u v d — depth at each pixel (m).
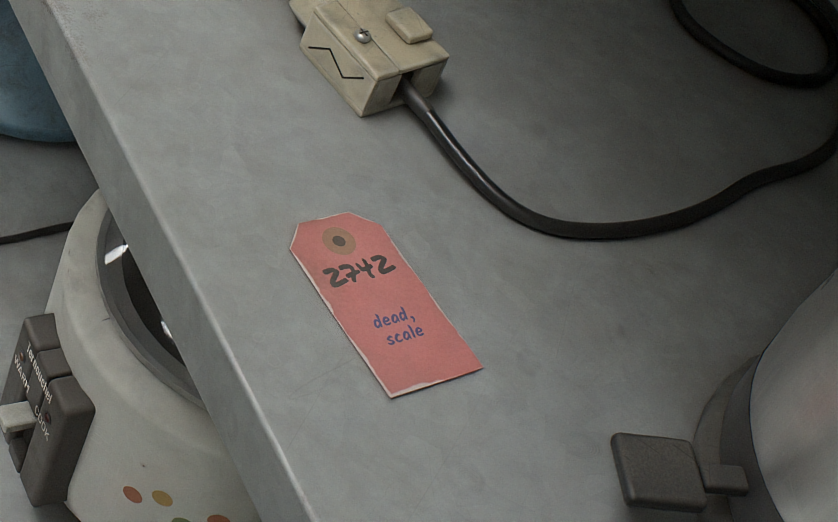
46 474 0.915
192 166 0.590
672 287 0.596
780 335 0.512
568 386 0.551
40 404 0.908
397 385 0.534
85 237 0.928
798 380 0.481
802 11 0.749
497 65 0.669
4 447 0.992
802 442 0.471
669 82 0.686
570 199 0.619
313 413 0.521
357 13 0.637
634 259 0.603
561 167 0.632
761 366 0.515
